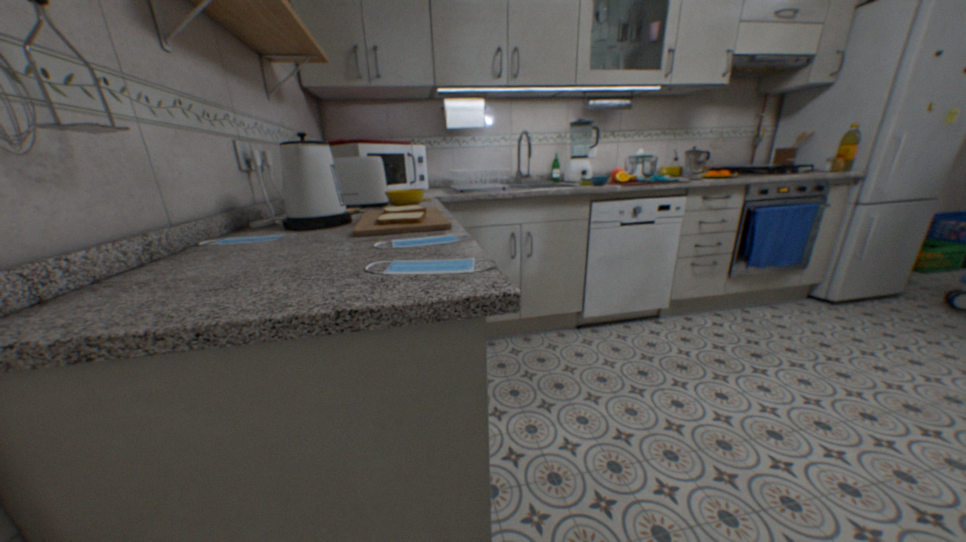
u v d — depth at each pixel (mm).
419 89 1791
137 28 637
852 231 2109
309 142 824
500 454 1223
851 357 1699
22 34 441
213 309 374
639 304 2055
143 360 357
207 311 369
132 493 401
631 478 1110
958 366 1597
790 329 1988
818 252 2189
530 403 1473
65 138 484
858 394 1443
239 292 424
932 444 1189
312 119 1798
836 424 1292
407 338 404
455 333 413
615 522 979
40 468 373
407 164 1752
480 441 471
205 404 384
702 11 1848
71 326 346
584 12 1746
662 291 2056
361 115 2000
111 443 378
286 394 398
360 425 429
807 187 1995
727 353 1778
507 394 1537
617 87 1930
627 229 1885
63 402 356
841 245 2178
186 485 411
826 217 2115
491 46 1718
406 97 1983
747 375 1596
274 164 1230
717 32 1896
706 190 1907
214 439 399
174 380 369
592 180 1815
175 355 361
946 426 1262
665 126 2351
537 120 2187
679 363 1710
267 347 376
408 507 485
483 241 1765
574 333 2050
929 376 1537
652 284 2028
